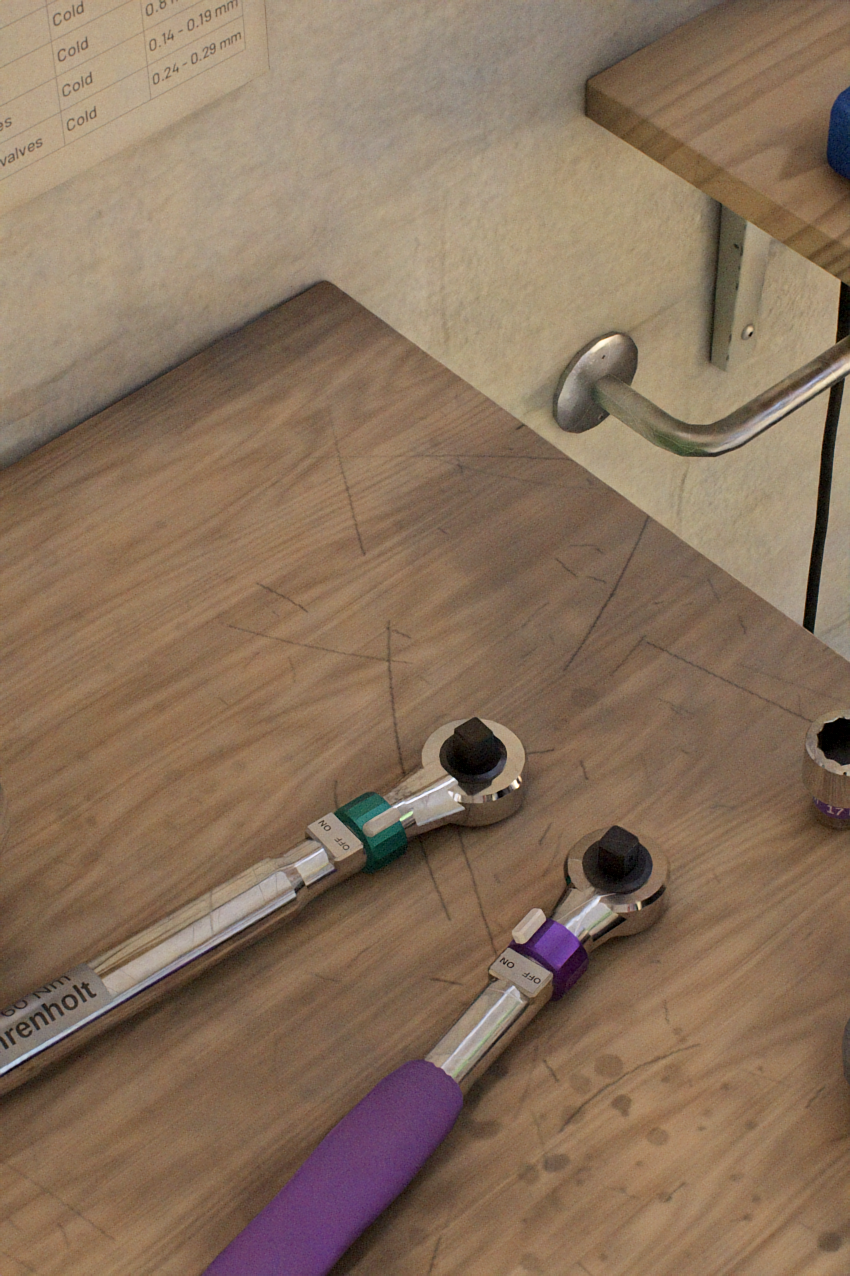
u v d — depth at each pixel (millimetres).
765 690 956
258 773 936
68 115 944
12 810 928
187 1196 833
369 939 892
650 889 881
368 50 1044
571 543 1001
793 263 1321
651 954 886
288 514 1013
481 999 855
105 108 954
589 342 1244
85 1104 854
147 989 862
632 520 1008
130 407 1051
